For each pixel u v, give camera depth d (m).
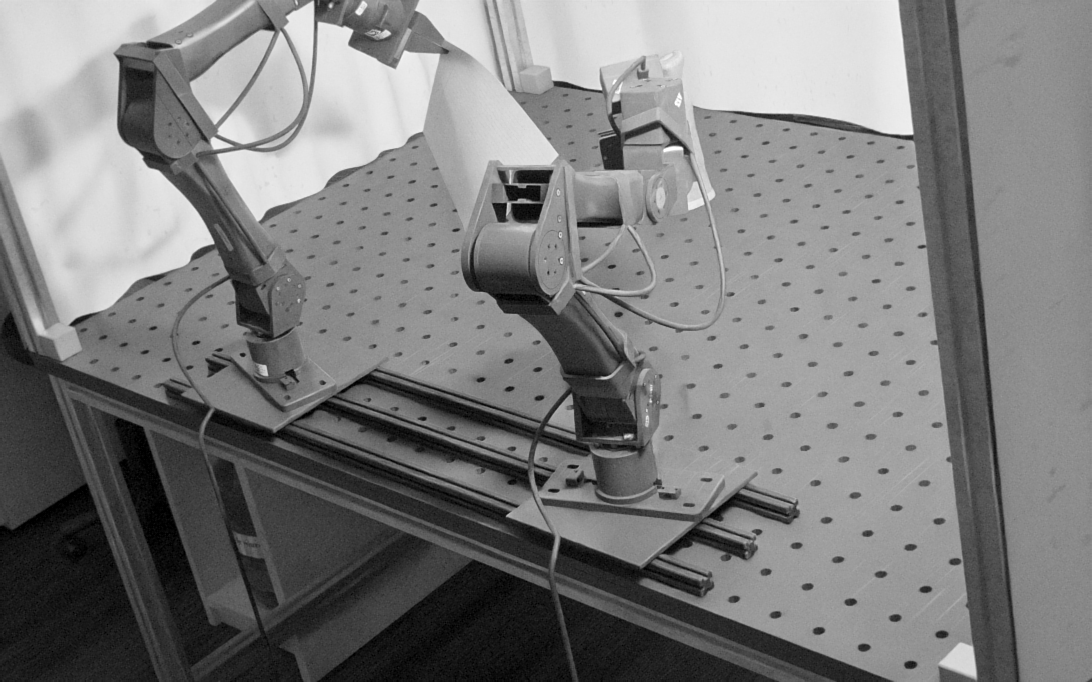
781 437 2.104
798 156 2.767
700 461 2.042
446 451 2.207
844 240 2.500
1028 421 1.515
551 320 1.818
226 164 2.893
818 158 2.747
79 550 3.762
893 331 2.263
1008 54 1.379
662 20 2.993
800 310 2.354
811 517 1.957
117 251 2.790
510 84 3.234
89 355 2.635
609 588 1.955
